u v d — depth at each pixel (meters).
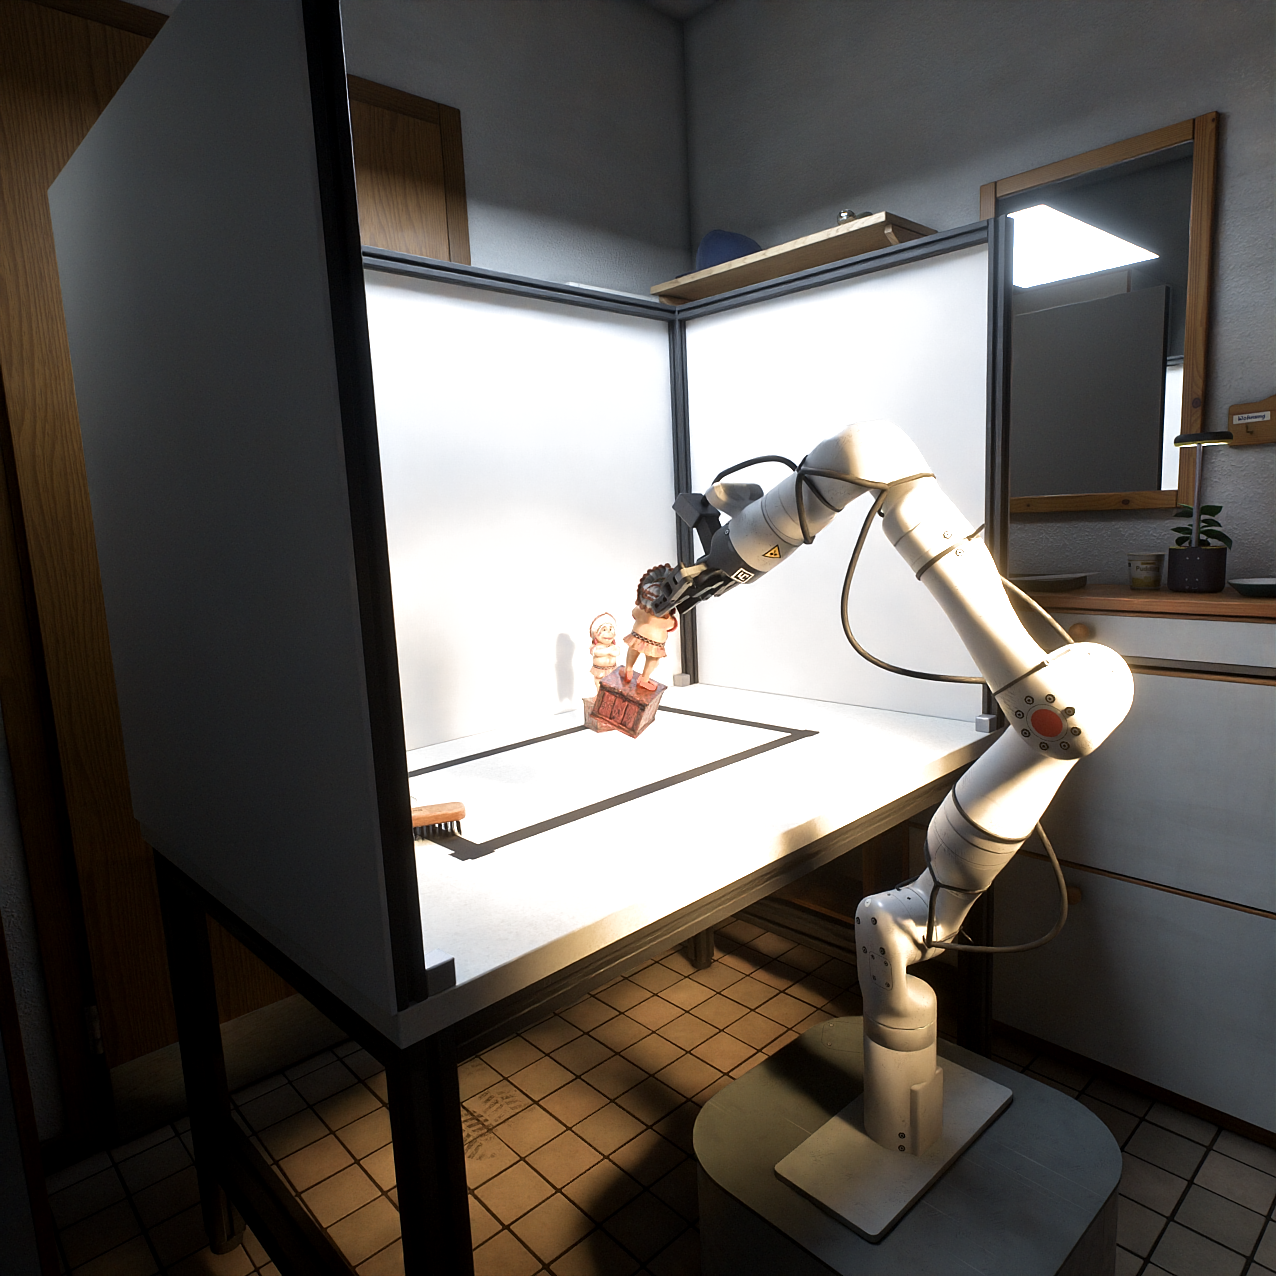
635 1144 1.575
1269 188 1.512
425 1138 0.780
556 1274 1.312
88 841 1.553
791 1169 1.088
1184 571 1.561
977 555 0.834
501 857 1.073
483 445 1.666
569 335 1.792
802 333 1.771
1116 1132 1.551
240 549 0.836
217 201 0.762
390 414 1.527
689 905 1.012
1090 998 1.673
